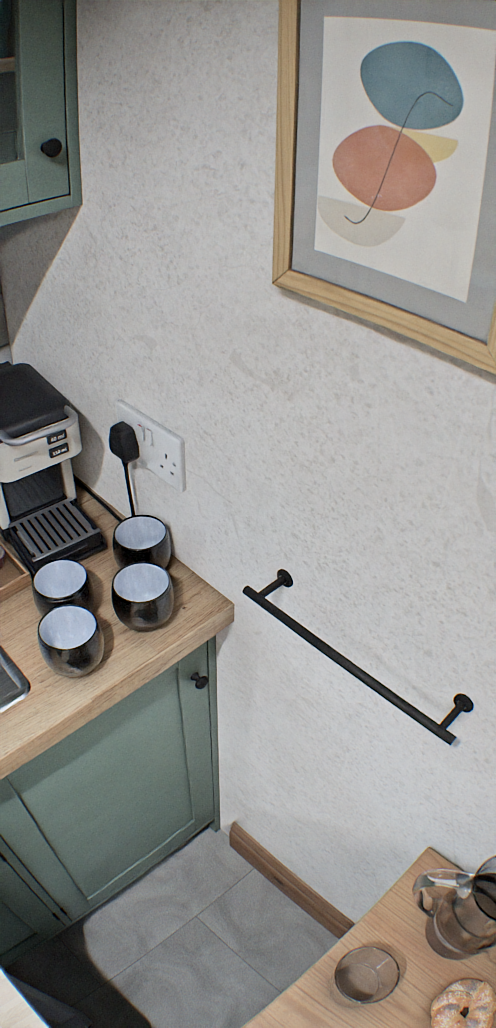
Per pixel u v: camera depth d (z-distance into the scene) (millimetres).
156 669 870
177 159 620
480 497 540
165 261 712
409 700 733
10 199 702
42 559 941
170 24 530
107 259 794
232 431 761
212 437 796
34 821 915
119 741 981
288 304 607
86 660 787
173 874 1418
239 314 663
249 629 937
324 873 1180
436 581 622
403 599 669
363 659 766
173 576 975
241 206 590
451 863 774
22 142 675
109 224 758
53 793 916
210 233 638
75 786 952
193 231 655
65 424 846
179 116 587
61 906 1123
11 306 1075
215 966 1226
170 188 649
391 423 580
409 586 654
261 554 828
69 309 923
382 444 599
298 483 714
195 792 1285
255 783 1201
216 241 637
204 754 1218
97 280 833
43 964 1190
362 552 685
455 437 533
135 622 852
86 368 960
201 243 655
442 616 636
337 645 793
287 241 546
